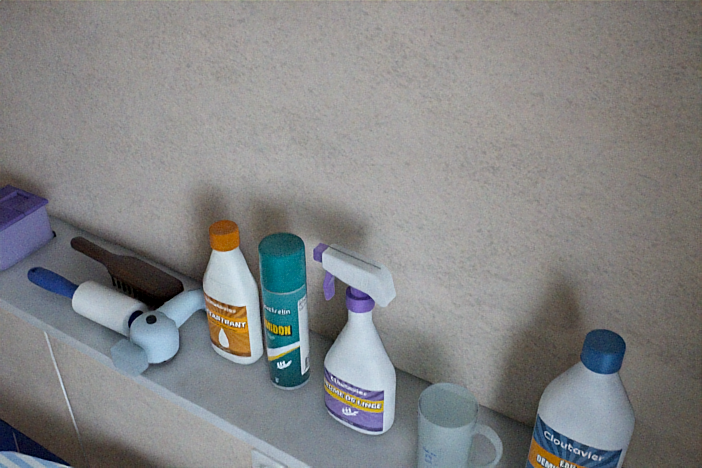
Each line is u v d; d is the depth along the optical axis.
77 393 1.663
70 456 1.890
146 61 0.986
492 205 0.797
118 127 1.091
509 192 0.777
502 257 0.824
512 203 0.781
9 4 1.090
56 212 1.314
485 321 0.884
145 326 0.996
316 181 0.923
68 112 1.143
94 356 1.052
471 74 0.733
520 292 0.834
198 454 1.480
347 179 0.893
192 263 1.160
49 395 1.762
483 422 0.933
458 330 0.916
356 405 0.892
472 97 0.745
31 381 1.781
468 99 0.749
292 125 0.899
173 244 1.163
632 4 0.617
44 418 1.857
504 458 0.887
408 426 0.928
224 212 1.054
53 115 1.169
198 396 0.971
